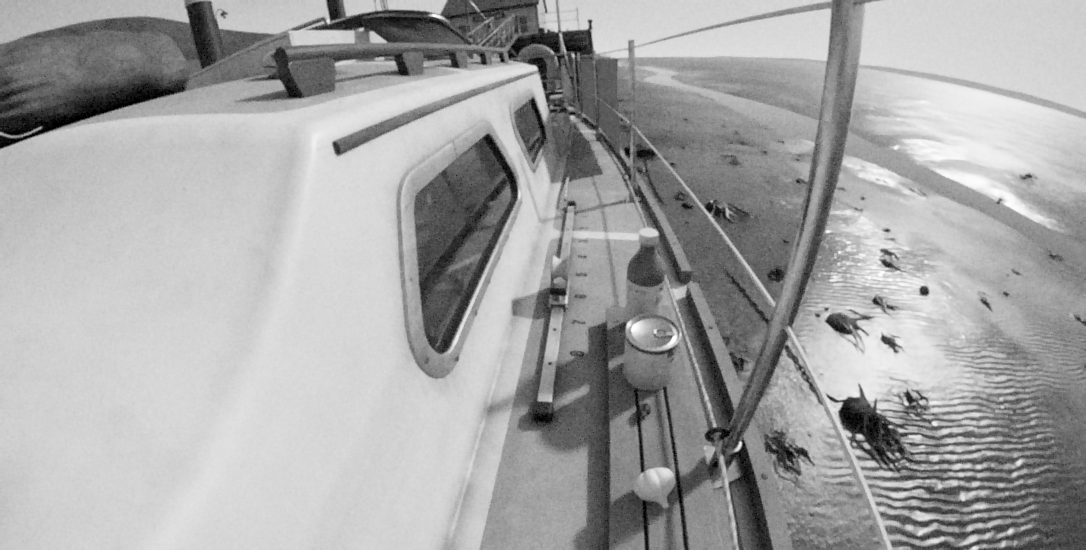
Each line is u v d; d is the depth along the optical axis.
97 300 0.191
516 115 1.240
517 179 1.052
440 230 0.583
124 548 0.110
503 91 1.074
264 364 0.237
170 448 0.168
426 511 0.386
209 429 0.189
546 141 1.709
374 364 0.364
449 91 0.670
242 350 0.232
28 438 0.111
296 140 0.312
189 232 0.250
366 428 0.330
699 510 0.399
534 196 1.268
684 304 0.854
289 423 0.245
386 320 0.399
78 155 0.222
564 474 0.498
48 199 0.198
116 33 0.413
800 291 0.293
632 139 1.331
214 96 0.401
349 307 0.343
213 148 0.279
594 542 0.405
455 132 0.673
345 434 0.301
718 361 0.634
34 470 0.102
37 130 0.272
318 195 0.320
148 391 0.182
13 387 0.121
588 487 0.477
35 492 0.094
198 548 0.144
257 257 0.270
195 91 0.469
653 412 0.546
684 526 0.390
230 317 0.241
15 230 0.173
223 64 0.822
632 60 1.176
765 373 0.353
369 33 1.141
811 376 0.258
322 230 0.321
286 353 0.258
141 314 0.206
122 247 0.217
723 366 0.621
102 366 0.171
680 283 0.934
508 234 0.893
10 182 0.186
